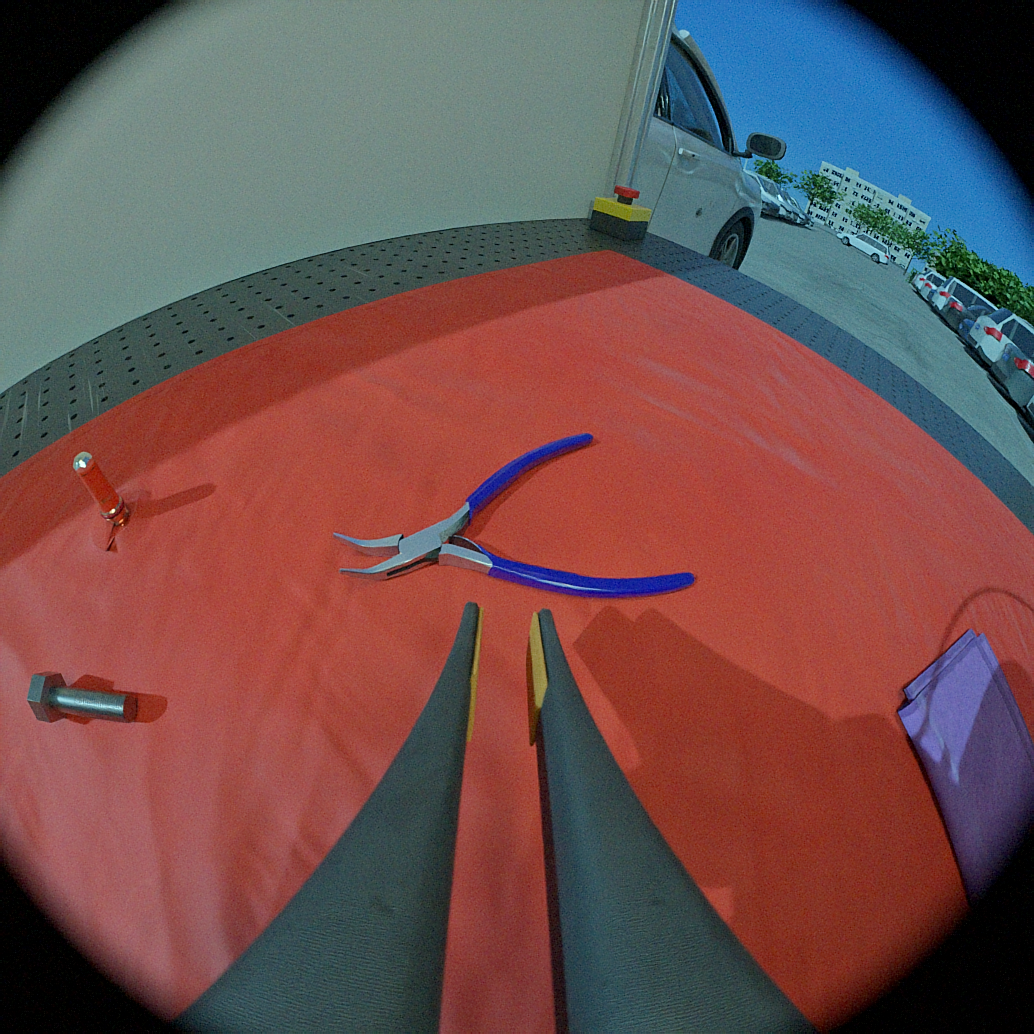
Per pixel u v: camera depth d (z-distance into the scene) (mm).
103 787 86
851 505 227
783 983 69
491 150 443
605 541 183
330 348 260
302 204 340
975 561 214
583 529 186
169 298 300
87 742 94
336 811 103
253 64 204
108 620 124
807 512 215
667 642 154
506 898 93
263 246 341
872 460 270
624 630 156
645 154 1137
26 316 196
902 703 140
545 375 264
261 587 147
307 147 299
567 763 55
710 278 515
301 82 245
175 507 164
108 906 61
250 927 74
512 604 158
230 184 274
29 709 91
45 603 120
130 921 61
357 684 131
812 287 4457
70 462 170
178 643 126
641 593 161
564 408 242
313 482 184
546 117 453
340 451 199
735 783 119
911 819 103
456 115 376
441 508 183
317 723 120
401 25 252
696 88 1382
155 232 251
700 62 1189
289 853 92
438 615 151
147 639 124
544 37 348
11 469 160
